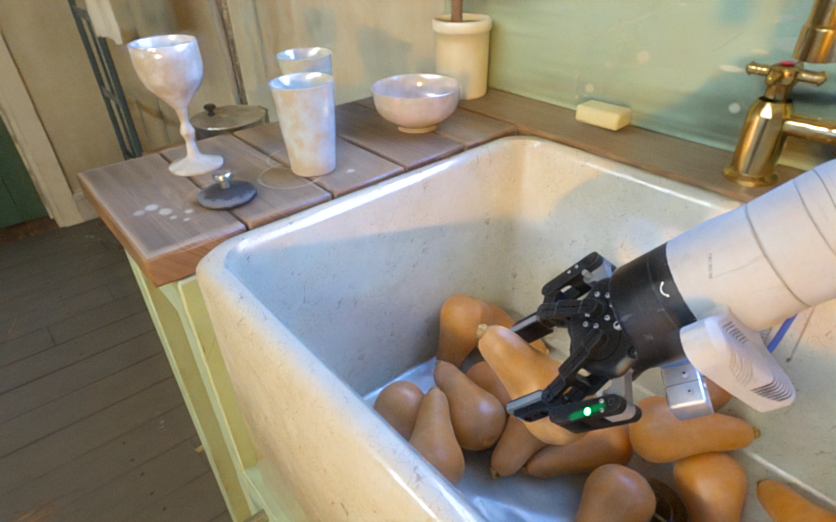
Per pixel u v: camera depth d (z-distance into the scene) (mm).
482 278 777
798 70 508
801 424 560
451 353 705
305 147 592
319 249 561
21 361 1723
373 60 1132
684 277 322
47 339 1810
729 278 305
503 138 704
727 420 538
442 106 684
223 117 1165
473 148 679
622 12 674
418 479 288
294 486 495
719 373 289
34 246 2330
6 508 1293
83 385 1626
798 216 284
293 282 556
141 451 1418
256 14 1450
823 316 504
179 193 592
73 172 2411
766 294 299
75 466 1385
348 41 1174
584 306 400
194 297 521
